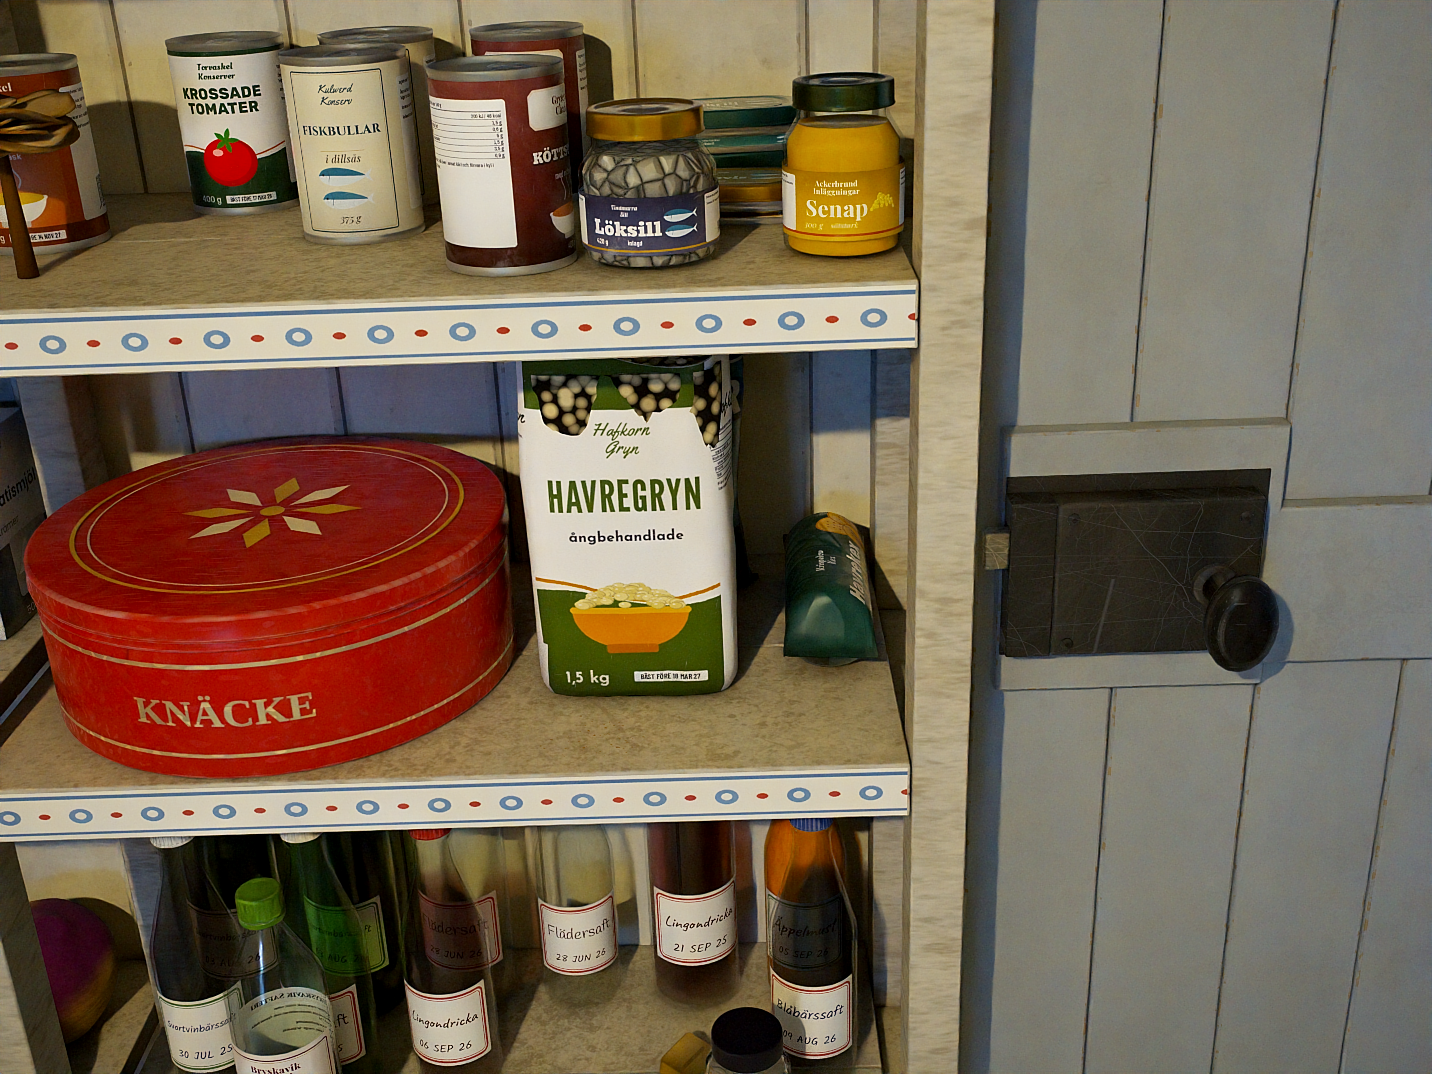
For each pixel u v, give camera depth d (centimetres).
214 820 97.2
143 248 96.9
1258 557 96.5
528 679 107.0
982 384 96.3
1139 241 92.7
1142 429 95.8
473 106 83.6
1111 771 107.4
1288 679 104.4
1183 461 96.5
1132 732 106.1
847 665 107.1
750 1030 113.1
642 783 96.0
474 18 108.7
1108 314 94.5
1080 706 105.3
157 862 129.4
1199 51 88.3
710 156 104.3
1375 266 93.2
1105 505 95.2
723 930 129.5
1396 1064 117.4
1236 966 113.9
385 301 84.0
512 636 109.0
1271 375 95.9
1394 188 91.4
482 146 84.3
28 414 113.8
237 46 101.1
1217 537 95.9
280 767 96.4
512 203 85.6
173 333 84.7
